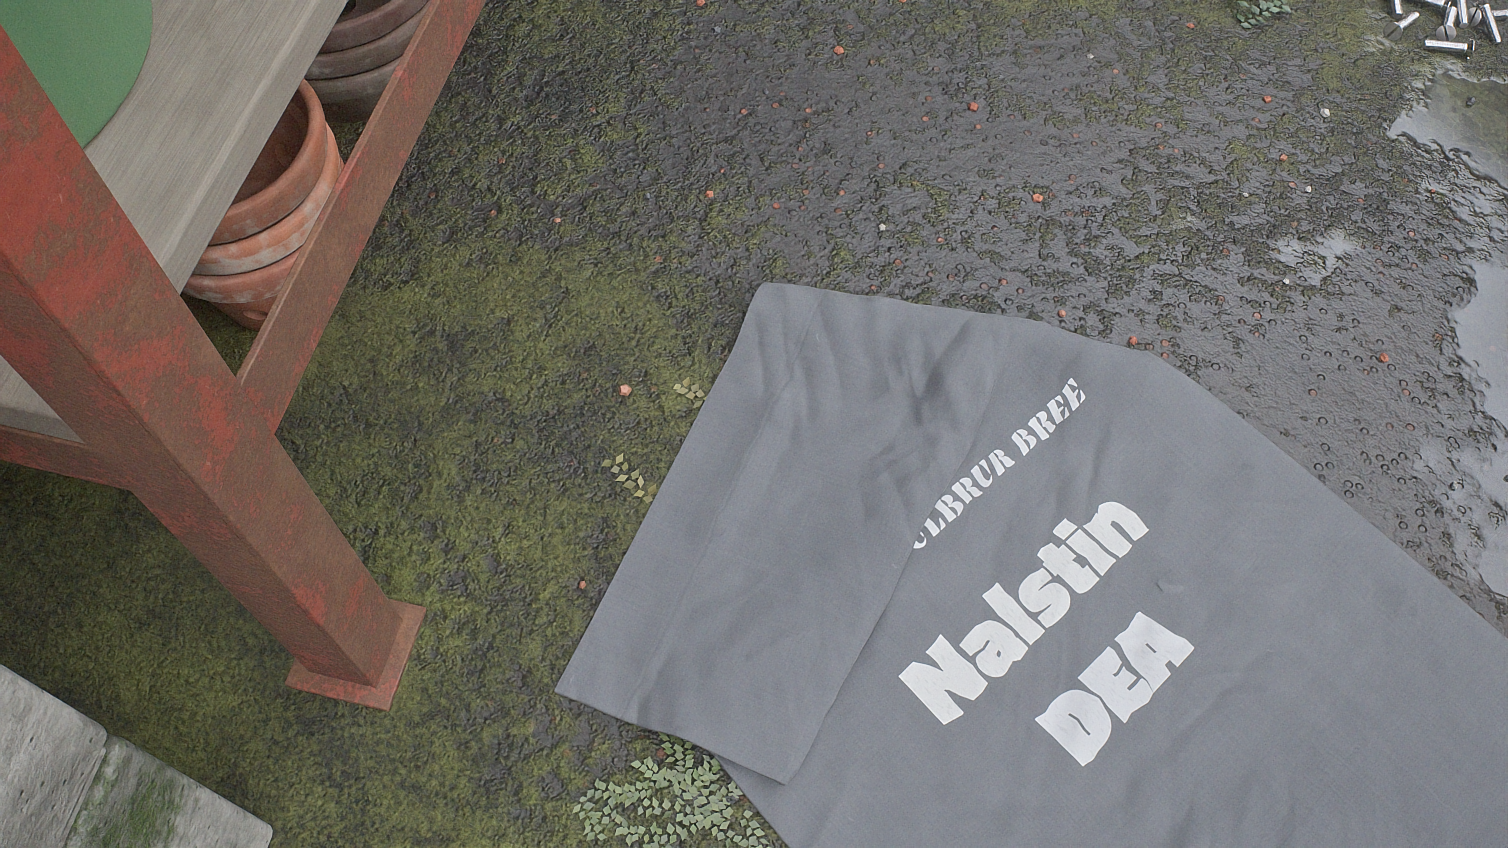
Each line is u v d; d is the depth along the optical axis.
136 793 0.462
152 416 0.385
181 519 0.462
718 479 0.696
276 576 0.498
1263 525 0.687
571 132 0.836
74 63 0.449
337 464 0.704
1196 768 0.616
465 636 0.651
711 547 0.676
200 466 0.420
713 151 0.827
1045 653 0.647
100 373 0.357
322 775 0.612
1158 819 0.603
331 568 0.547
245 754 0.617
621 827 0.601
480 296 0.765
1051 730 0.626
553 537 0.681
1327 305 0.768
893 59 0.874
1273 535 0.684
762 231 0.793
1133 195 0.812
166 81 0.492
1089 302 0.767
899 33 0.888
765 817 0.604
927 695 0.635
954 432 0.695
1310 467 0.709
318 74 0.771
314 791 0.608
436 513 0.688
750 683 0.624
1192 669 0.643
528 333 0.751
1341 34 0.897
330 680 0.635
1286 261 0.786
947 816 0.604
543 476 0.701
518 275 0.773
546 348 0.745
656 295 0.766
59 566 0.669
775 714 0.617
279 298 0.464
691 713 0.616
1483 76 0.877
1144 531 0.684
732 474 0.697
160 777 0.478
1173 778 0.614
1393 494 0.700
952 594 0.662
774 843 0.599
